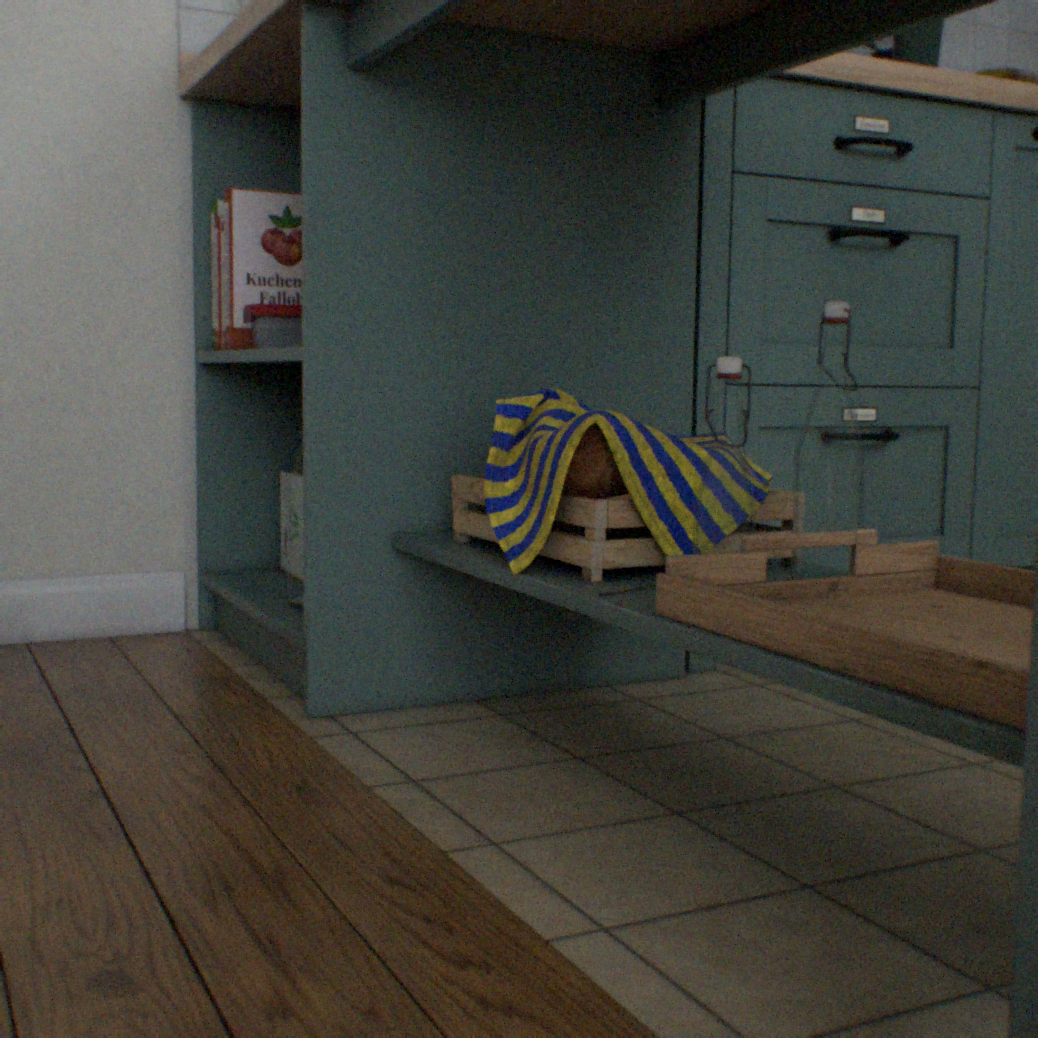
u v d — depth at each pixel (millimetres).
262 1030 829
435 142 1576
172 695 1687
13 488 1978
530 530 1306
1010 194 2044
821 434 1932
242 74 1856
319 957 934
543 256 1659
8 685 1729
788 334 1885
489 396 1645
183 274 2059
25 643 1997
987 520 2096
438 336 1605
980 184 2013
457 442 1632
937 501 2053
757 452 1872
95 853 1131
